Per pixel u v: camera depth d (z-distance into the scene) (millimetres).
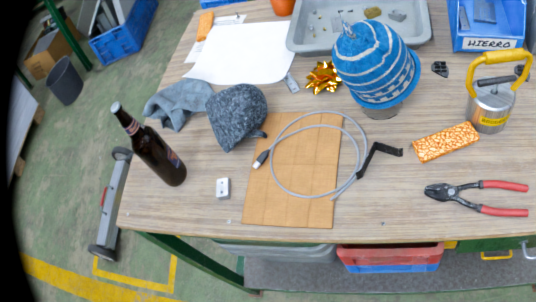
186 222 591
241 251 949
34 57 1717
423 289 1167
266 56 803
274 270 1177
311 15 873
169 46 2008
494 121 666
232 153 669
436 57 805
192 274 1299
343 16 870
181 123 687
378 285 1170
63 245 1262
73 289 1151
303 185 635
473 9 889
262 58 800
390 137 696
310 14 875
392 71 584
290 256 957
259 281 1152
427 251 1007
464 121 718
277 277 1165
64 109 1750
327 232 598
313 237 593
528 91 764
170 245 728
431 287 1171
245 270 1168
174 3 2276
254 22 871
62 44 1927
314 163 658
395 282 1177
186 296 1246
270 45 822
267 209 609
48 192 1411
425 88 758
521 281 1181
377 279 1180
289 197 622
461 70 787
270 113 713
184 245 796
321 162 659
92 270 1228
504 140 699
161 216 592
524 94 759
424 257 1025
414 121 715
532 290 1327
